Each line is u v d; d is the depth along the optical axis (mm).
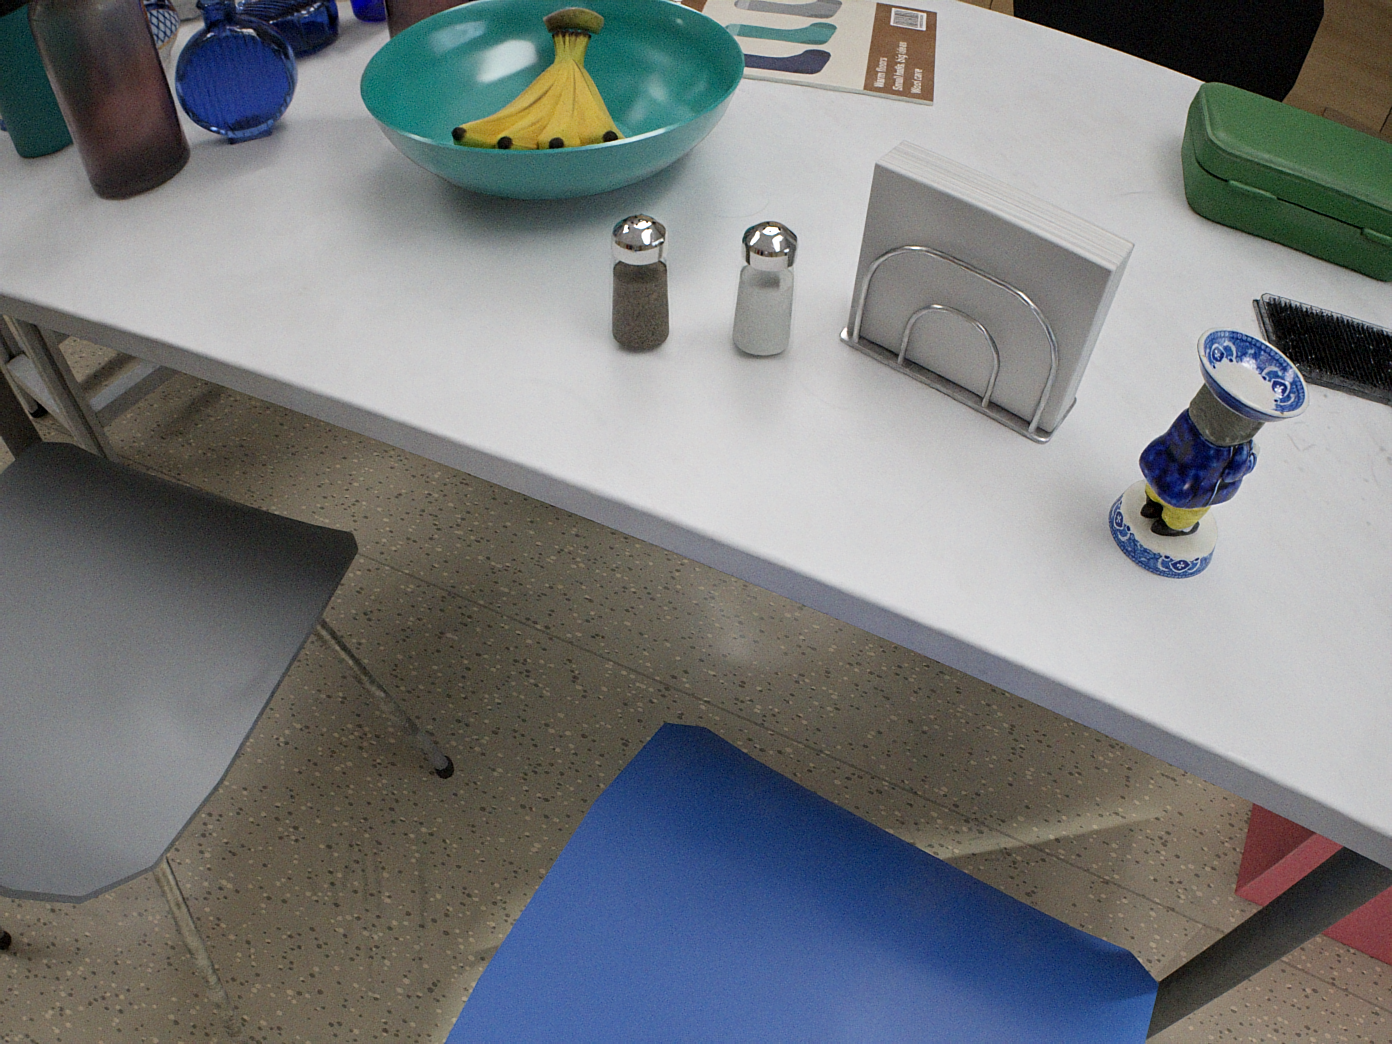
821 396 621
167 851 805
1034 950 757
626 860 792
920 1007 739
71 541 948
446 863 1279
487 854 1284
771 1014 743
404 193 732
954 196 522
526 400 620
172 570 927
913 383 628
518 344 645
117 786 834
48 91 753
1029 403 597
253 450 1608
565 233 702
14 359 1545
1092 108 813
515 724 1368
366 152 764
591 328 651
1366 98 1796
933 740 1355
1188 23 1116
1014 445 604
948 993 743
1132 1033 720
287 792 1324
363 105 804
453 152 622
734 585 1471
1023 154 765
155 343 666
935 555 564
